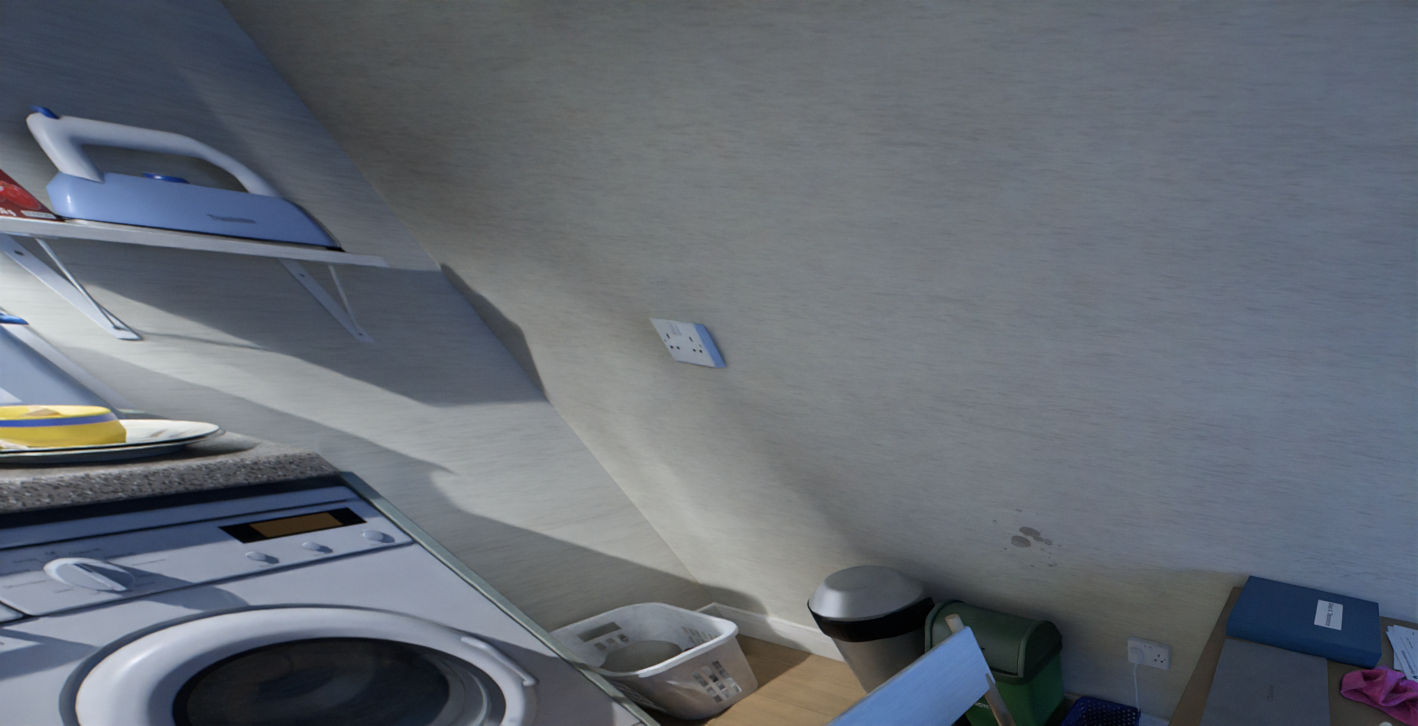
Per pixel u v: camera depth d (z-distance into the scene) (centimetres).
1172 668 136.5
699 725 151.9
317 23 83.9
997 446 103.3
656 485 145.8
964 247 79.4
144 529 70.9
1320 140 60.3
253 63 89.6
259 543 78.6
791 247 87.1
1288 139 61.0
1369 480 86.5
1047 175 70.1
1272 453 88.1
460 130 89.5
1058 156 68.3
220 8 86.1
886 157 74.0
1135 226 71.2
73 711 69.5
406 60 83.9
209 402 93.1
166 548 72.2
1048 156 68.6
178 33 83.6
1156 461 95.5
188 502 73.9
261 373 96.9
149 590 71.8
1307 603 95.5
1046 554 120.5
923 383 98.1
